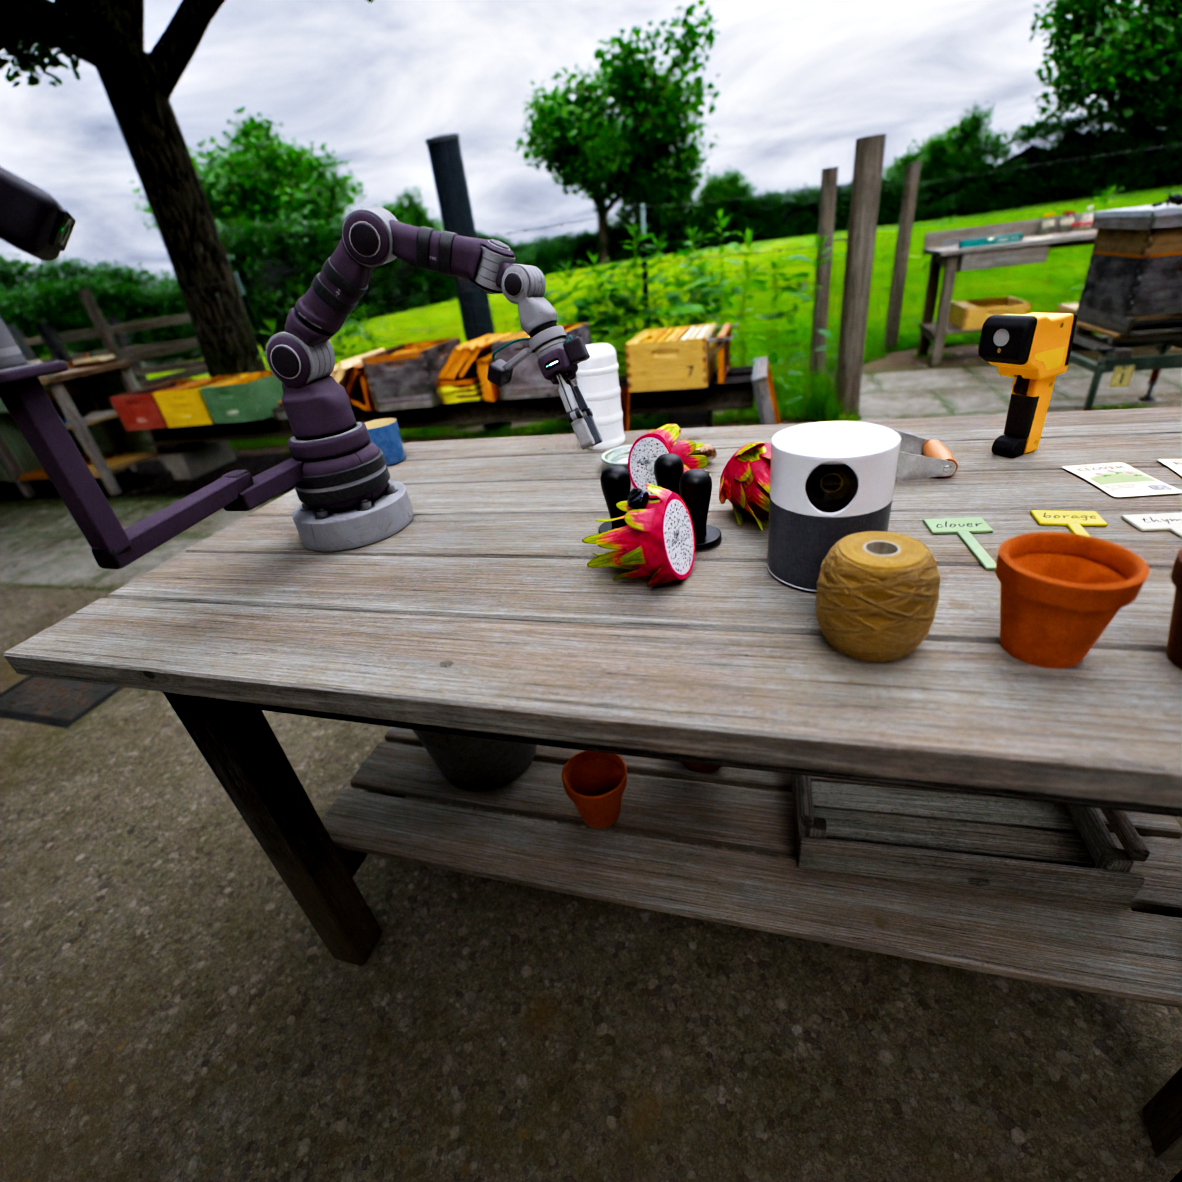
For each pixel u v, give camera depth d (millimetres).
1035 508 678
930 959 763
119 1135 903
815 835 849
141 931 1208
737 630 554
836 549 478
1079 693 424
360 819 1080
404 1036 978
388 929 1147
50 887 1333
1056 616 421
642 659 529
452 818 1056
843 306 3439
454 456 1180
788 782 1029
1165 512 632
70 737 1819
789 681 478
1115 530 613
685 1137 821
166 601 766
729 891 871
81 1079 979
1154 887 792
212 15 4813
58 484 518
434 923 1147
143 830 1449
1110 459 770
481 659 561
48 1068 999
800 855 862
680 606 597
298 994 1059
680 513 633
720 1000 965
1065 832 871
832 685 467
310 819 946
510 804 1067
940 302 4290
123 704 1940
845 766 429
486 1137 849
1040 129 31494
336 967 1094
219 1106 923
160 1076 970
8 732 1885
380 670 567
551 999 1000
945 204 34202
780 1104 838
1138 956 724
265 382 3875
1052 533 463
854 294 3359
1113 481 703
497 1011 994
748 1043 908
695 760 584
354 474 809
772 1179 772
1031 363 727
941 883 823
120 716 1883
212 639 662
